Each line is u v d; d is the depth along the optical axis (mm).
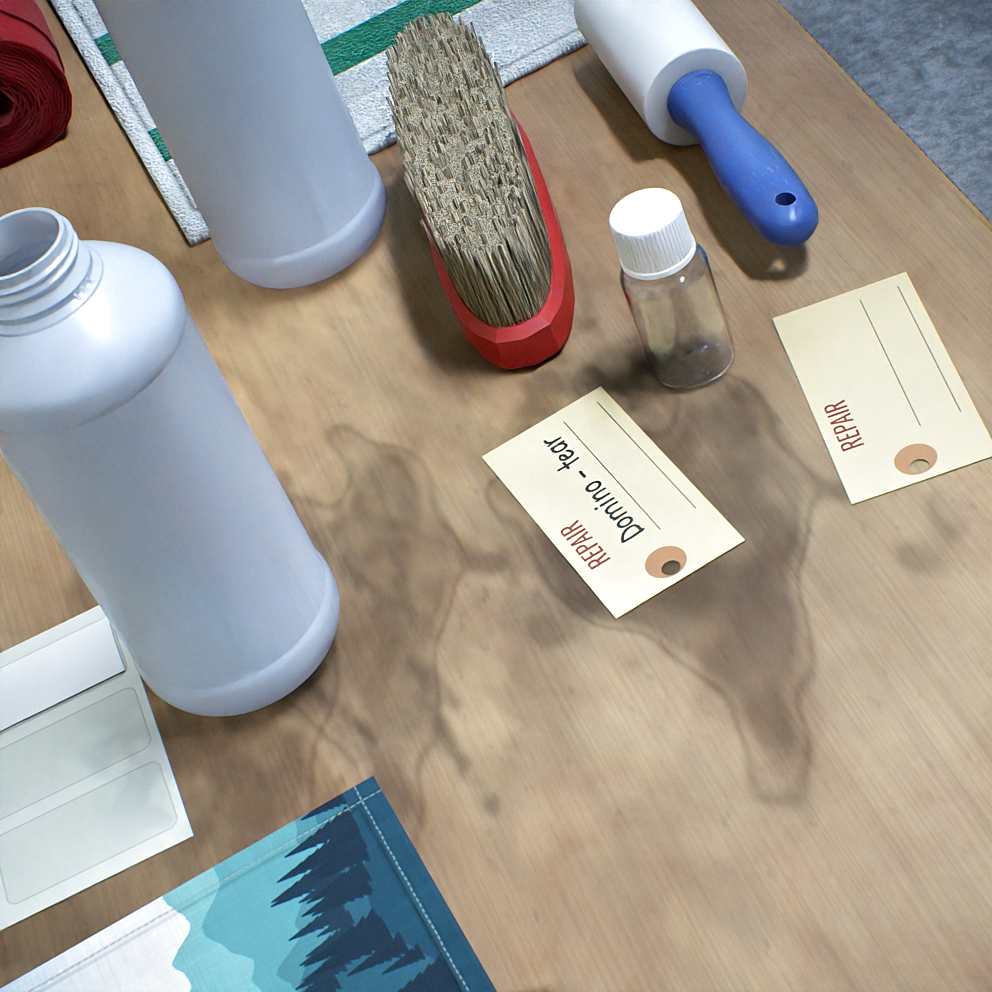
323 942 820
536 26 1180
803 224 972
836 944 762
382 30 1221
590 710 862
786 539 891
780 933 771
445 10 1216
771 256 1010
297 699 910
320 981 809
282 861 851
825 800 803
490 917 810
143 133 1220
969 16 2419
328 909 830
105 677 948
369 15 1235
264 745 898
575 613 898
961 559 859
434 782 860
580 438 964
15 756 933
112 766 913
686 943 779
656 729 846
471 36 1076
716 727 839
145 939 845
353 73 1200
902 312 959
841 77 1084
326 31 1237
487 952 800
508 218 974
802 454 921
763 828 802
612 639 883
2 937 870
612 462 948
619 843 816
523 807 840
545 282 998
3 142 1237
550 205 1047
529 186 1015
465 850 834
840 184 1030
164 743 915
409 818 852
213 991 819
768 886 785
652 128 1066
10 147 1239
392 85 1065
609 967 781
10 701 955
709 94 1044
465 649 902
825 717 827
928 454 900
